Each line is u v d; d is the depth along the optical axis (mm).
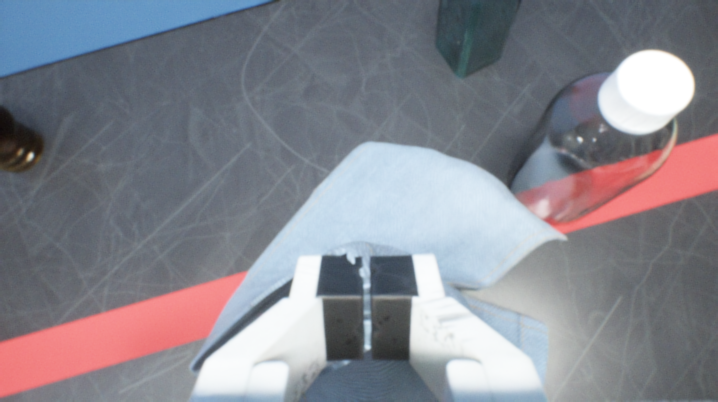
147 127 345
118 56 365
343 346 93
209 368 69
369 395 137
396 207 301
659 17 334
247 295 271
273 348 75
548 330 280
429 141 322
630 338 275
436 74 336
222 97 346
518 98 325
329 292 88
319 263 96
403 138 324
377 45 348
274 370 69
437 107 329
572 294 285
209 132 339
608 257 289
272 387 66
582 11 341
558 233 268
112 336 302
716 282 280
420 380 162
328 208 310
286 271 291
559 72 328
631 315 278
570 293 285
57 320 308
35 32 336
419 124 326
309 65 348
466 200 279
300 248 303
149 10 344
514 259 265
